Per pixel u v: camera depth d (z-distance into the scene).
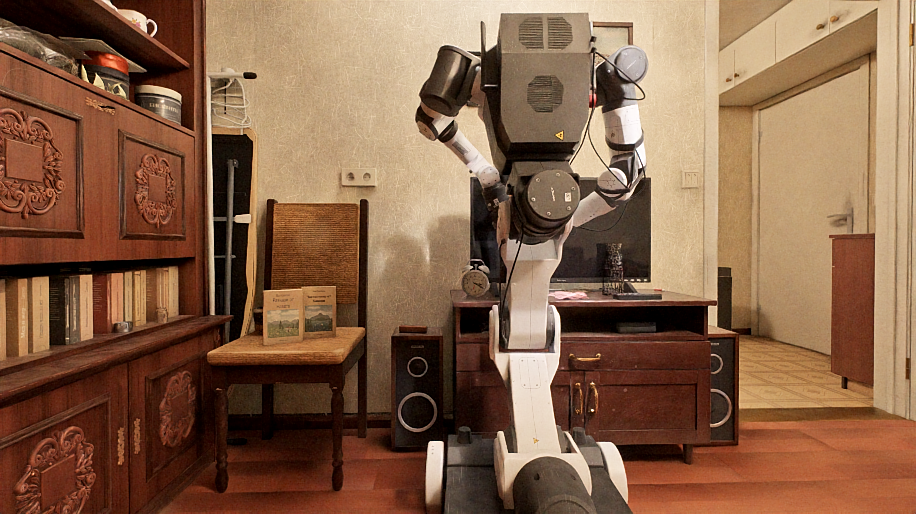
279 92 1.864
